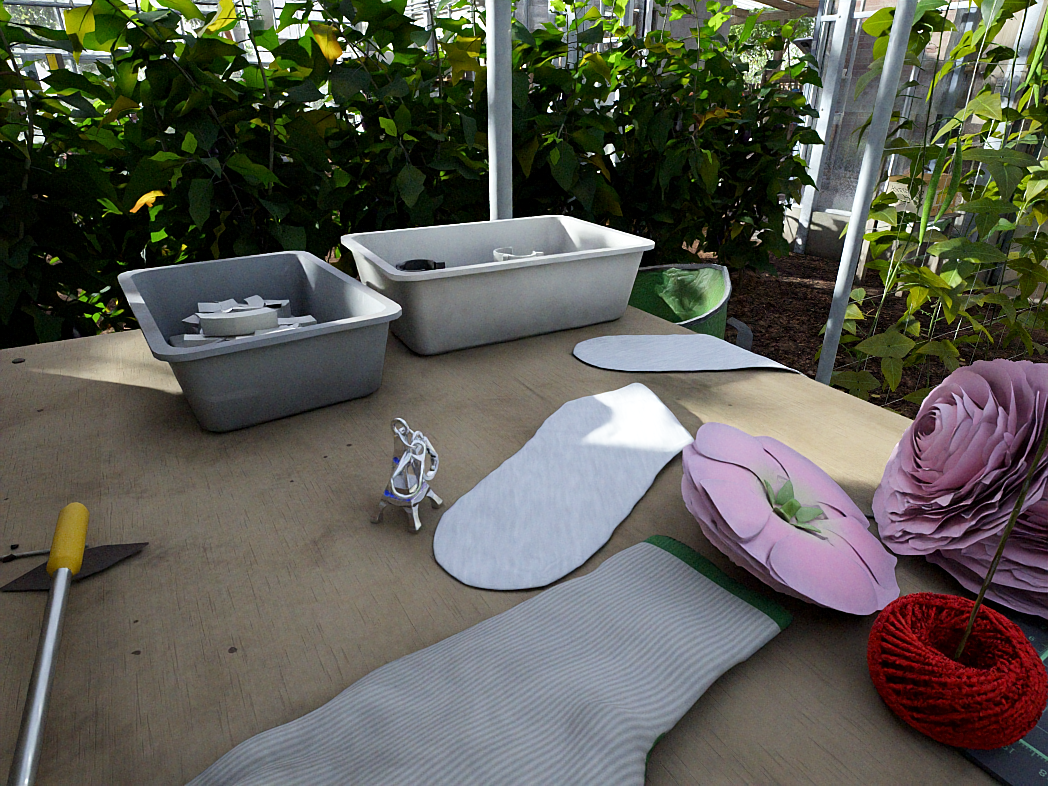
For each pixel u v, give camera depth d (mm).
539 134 2560
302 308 548
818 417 402
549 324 529
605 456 350
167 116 1989
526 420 396
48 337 1692
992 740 188
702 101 2914
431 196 2254
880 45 1404
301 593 259
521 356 492
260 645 235
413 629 242
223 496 321
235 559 278
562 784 165
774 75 2996
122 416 399
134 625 243
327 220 2702
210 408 363
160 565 274
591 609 236
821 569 239
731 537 241
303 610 251
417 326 471
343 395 410
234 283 524
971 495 249
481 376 458
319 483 332
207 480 334
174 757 195
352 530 296
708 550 284
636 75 2842
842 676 223
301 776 168
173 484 330
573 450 357
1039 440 251
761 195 3232
